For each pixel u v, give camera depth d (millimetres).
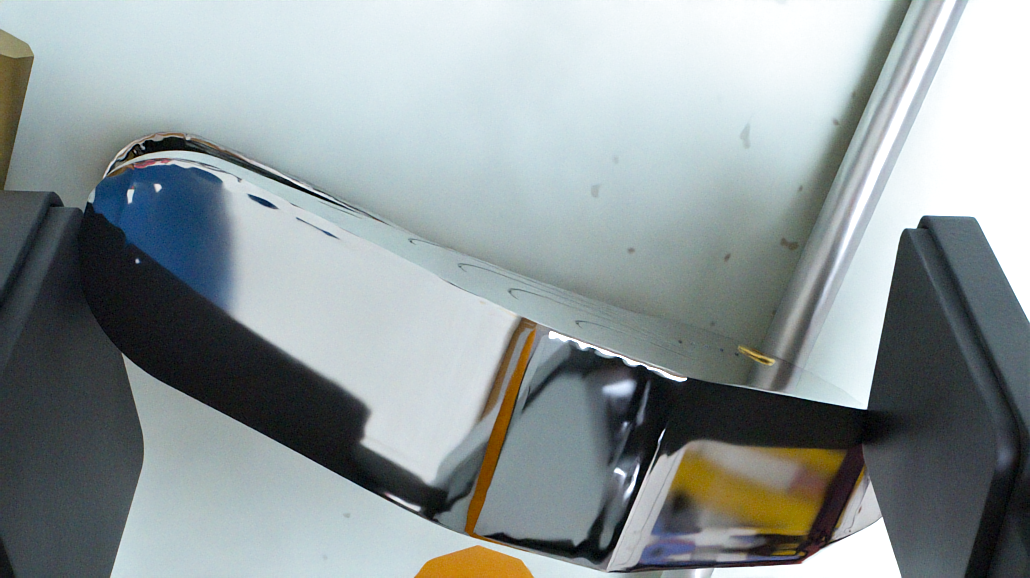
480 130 151
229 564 164
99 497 126
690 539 136
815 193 164
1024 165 170
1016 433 113
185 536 161
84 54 137
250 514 162
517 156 153
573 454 120
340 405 118
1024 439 112
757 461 139
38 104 138
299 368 119
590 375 117
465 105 149
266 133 145
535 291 129
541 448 118
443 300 114
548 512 121
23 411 108
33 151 139
